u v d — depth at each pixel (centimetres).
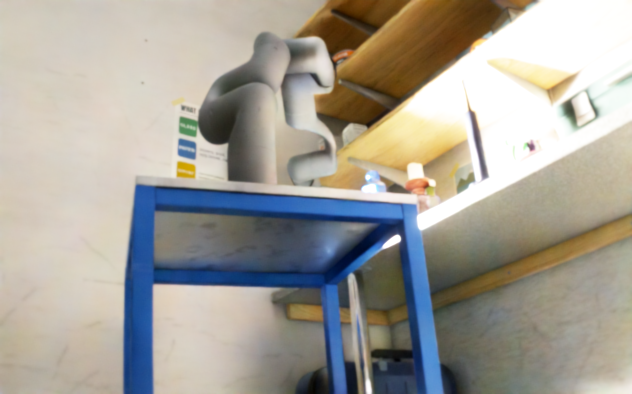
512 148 154.0
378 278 158.7
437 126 170.4
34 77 153.8
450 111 163.3
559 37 134.8
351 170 192.1
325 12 206.6
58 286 139.0
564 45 137.8
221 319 162.2
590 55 142.1
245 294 169.5
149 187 85.3
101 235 150.5
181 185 87.2
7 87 148.0
